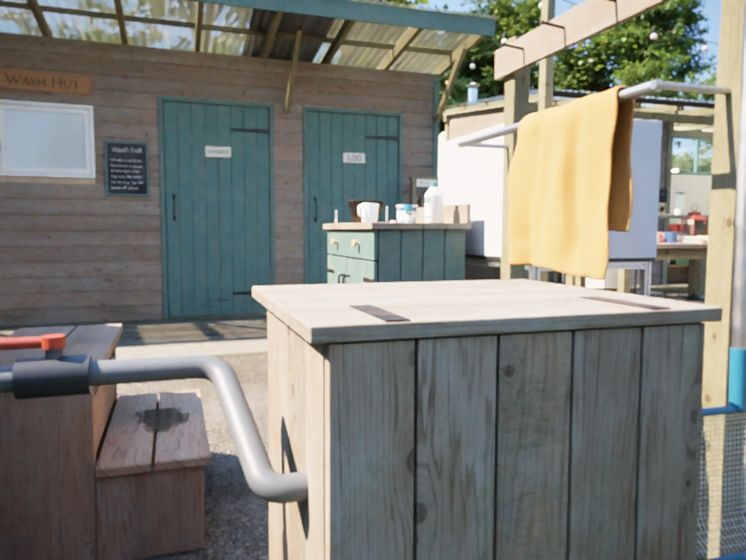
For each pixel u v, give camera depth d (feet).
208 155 18.379
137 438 5.472
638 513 2.613
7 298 17.017
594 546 2.550
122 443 5.345
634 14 5.543
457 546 2.343
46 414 4.694
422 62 20.746
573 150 5.364
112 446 5.273
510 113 7.680
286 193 19.230
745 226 3.184
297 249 19.478
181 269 18.413
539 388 2.407
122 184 17.651
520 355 2.368
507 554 2.418
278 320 3.082
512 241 6.197
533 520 2.445
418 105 20.403
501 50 7.721
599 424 2.512
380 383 2.191
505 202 7.836
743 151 3.171
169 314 18.405
